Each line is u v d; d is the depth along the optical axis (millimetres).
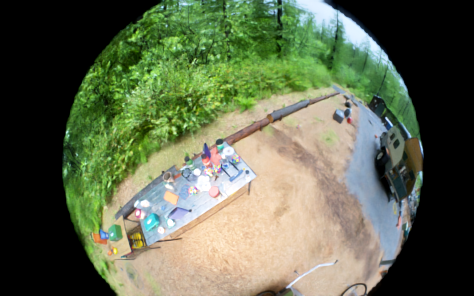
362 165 1843
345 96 4866
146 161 1796
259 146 2196
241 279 967
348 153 2065
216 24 1080
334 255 952
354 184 1604
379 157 1686
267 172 1881
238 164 1134
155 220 737
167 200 904
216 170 1012
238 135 2155
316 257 1027
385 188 1302
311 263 987
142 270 735
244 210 1553
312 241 1196
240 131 2185
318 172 1832
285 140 2278
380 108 4002
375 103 4413
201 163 1145
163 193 958
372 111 5427
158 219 792
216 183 1020
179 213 763
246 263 1118
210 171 1001
